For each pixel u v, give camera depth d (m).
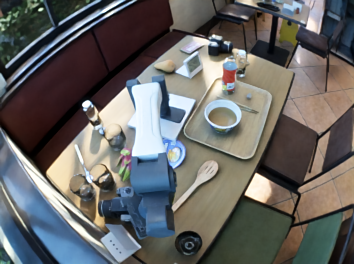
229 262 0.780
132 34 1.584
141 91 0.496
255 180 1.474
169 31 2.043
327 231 0.538
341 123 0.844
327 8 2.128
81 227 0.744
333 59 2.252
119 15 1.396
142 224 0.486
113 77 1.642
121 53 1.578
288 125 1.161
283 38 2.432
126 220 0.642
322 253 0.480
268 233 0.831
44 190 0.781
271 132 0.858
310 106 1.808
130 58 1.778
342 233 0.690
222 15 2.147
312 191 1.333
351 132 0.701
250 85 1.007
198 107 0.961
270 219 0.871
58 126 1.429
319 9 3.458
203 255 0.611
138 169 0.398
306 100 1.858
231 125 0.888
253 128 0.876
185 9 2.124
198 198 0.736
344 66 2.157
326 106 1.786
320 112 1.752
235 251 0.811
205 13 2.502
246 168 0.780
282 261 1.075
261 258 0.764
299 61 2.232
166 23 1.836
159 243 0.652
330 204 1.230
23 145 1.143
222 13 2.120
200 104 0.971
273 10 1.594
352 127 0.715
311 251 0.553
